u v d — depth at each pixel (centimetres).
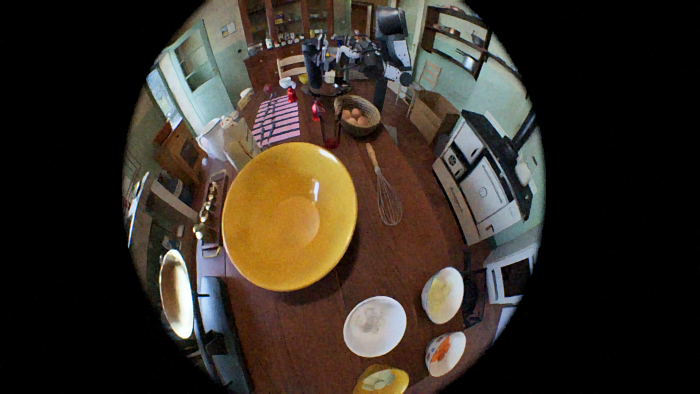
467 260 76.1
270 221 34.9
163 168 86.2
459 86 105.3
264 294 27.0
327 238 29.8
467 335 44.3
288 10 108.5
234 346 15.6
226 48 120.3
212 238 31.3
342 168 28.9
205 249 30.3
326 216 33.9
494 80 44.9
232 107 200.7
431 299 21.4
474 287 61.2
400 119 184.6
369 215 37.1
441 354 12.6
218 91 161.8
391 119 183.4
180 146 100.2
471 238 79.9
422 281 27.2
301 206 37.4
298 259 28.2
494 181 54.2
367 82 256.8
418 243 32.3
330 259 21.2
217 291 22.4
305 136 53.1
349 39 56.1
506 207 44.1
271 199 36.3
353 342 18.0
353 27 543.4
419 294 25.6
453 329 17.5
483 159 62.3
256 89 177.1
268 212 35.3
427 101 155.6
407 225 35.1
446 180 109.1
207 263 29.0
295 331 22.7
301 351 19.9
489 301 50.7
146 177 40.7
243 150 30.4
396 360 16.9
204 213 31.6
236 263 19.5
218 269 28.7
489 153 56.5
